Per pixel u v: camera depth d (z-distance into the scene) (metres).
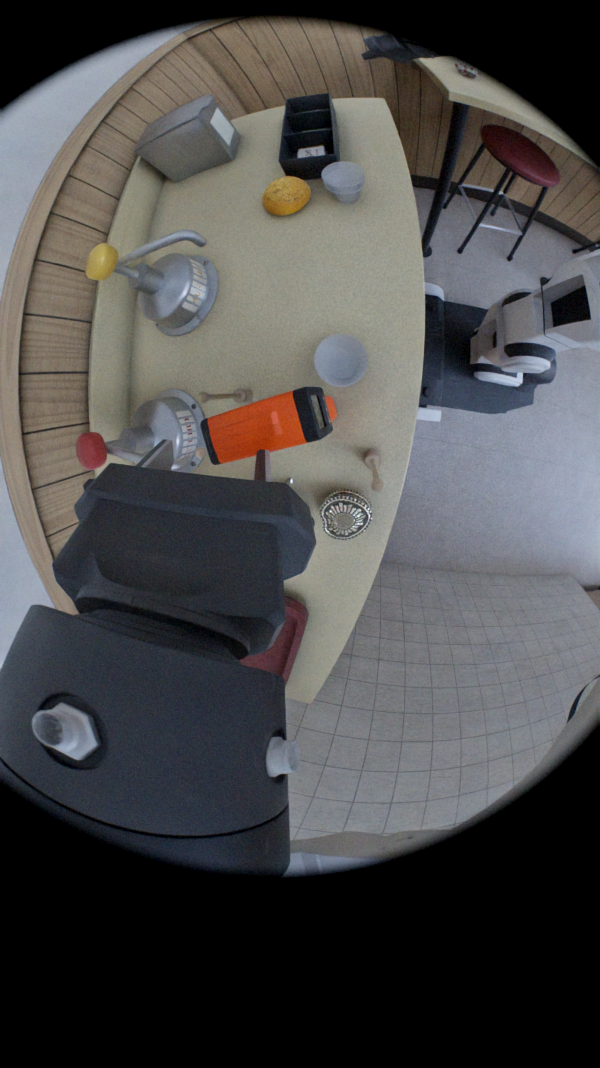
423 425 1.015
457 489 0.996
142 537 0.076
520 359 0.344
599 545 0.549
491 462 0.903
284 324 0.299
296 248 0.268
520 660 0.389
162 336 0.375
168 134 0.161
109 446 0.262
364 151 0.181
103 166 0.185
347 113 0.150
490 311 0.436
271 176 0.245
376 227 0.222
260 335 0.314
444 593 0.906
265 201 0.241
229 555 0.076
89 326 0.324
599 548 0.547
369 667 0.596
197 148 0.210
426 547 1.102
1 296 0.160
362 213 0.222
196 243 0.187
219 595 0.062
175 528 0.083
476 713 0.283
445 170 0.299
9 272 0.152
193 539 0.080
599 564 0.532
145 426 0.332
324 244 0.254
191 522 0.087
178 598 0.055
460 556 1.030
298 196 0.224
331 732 0.373
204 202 0.294
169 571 0.066
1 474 0.222
